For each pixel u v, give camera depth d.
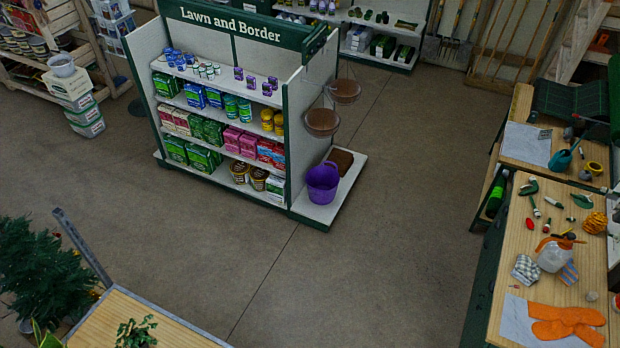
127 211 3.654
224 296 3.098
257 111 3.354
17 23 3.898
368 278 3.212
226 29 3.050
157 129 3.683
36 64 4.234
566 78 3.447
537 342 2.007
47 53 4.203
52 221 3.572
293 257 3.339
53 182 3.889
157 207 3.688
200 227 3.539
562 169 2.822
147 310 1.959
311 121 3.079
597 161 2.939
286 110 2.736
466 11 4.788
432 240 3.466
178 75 3.249
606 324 2.075
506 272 2.274
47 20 3.705
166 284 3.163
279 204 3.529
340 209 3.690
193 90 3.241
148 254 3.348
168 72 3.280
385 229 3.541
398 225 3.571
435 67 5.346
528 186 2.703
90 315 1.940
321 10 5.200
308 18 5.762
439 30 5.074
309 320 2.973
